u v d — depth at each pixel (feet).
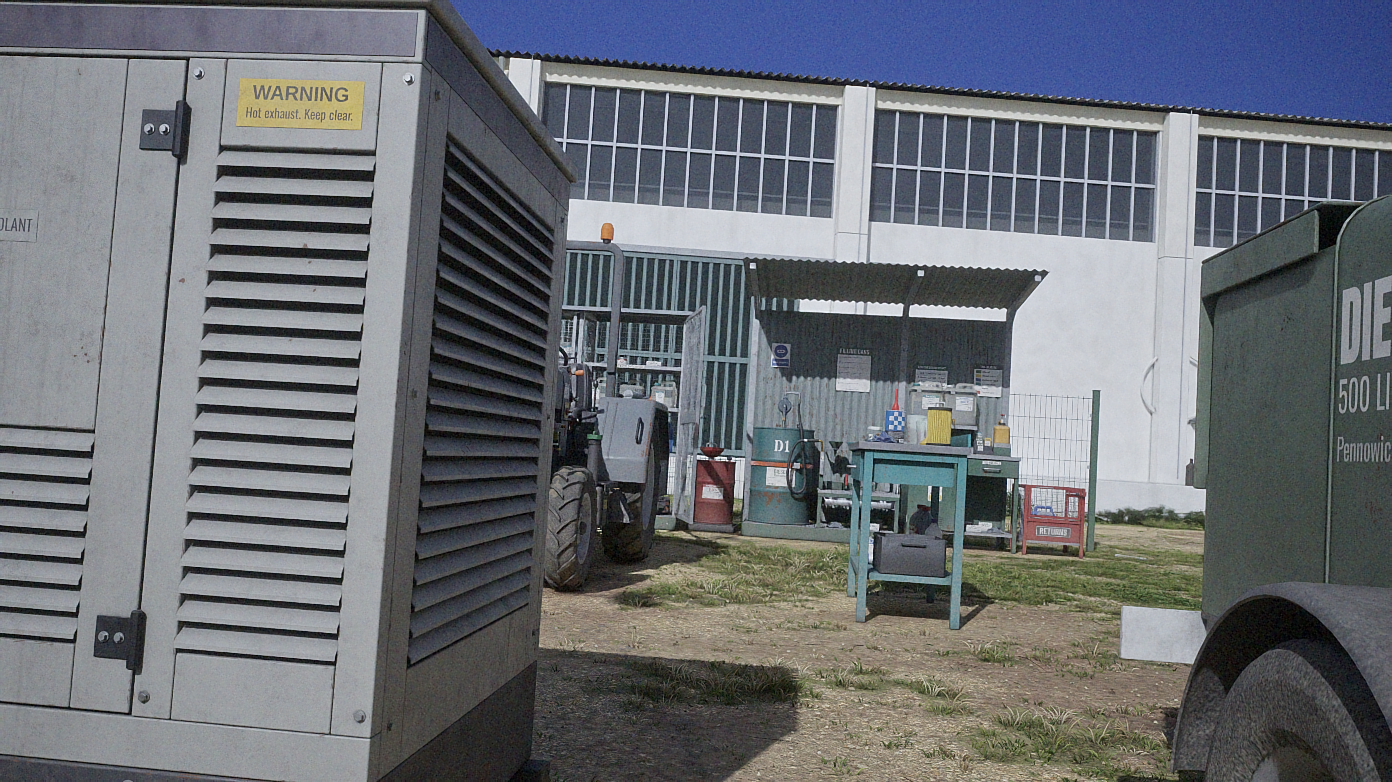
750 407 35.298
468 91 4.988
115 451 4.432
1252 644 4.510
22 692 4.411
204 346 4.403
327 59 4.443
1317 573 5.270
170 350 4.434
